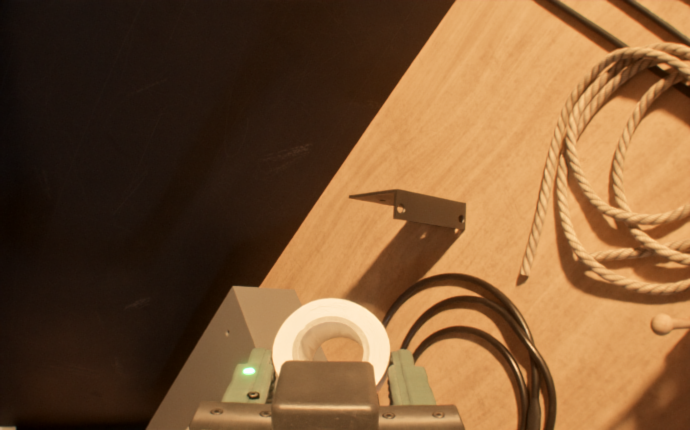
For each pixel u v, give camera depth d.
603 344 0.392
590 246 0.413
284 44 0.525
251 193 0.653
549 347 0.428
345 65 0.571
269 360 0.267
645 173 0.383
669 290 0.350
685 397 0.335
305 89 0.575
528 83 0.477
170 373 0.871
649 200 0.378
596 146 0.418
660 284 0.359
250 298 0.663
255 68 0.533
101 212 0.584
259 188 0.652
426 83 0.578
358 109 0.622
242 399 0.221
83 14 0.423
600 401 0.385
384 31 0.557
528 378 0.439
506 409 0.450
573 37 0.443
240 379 0.241
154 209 0.612
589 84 0.428
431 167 0.558
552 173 0.442
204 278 0.731
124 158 0.547
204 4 0.463
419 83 0.587
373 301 0.600
